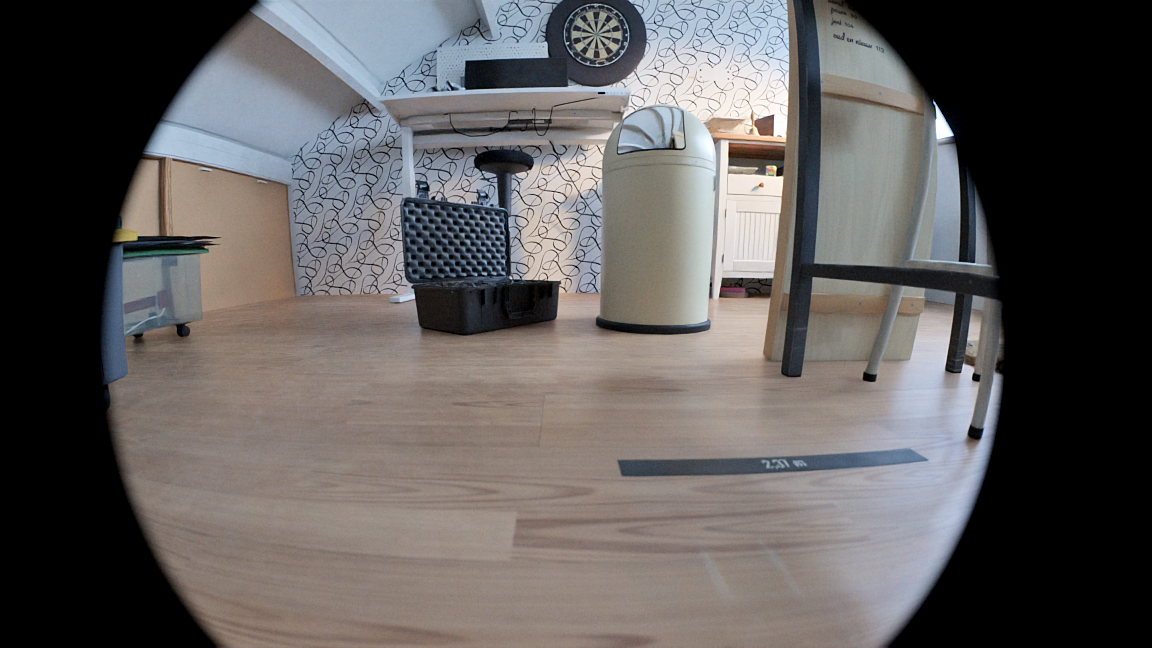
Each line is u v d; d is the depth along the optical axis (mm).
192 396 639
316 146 2607
